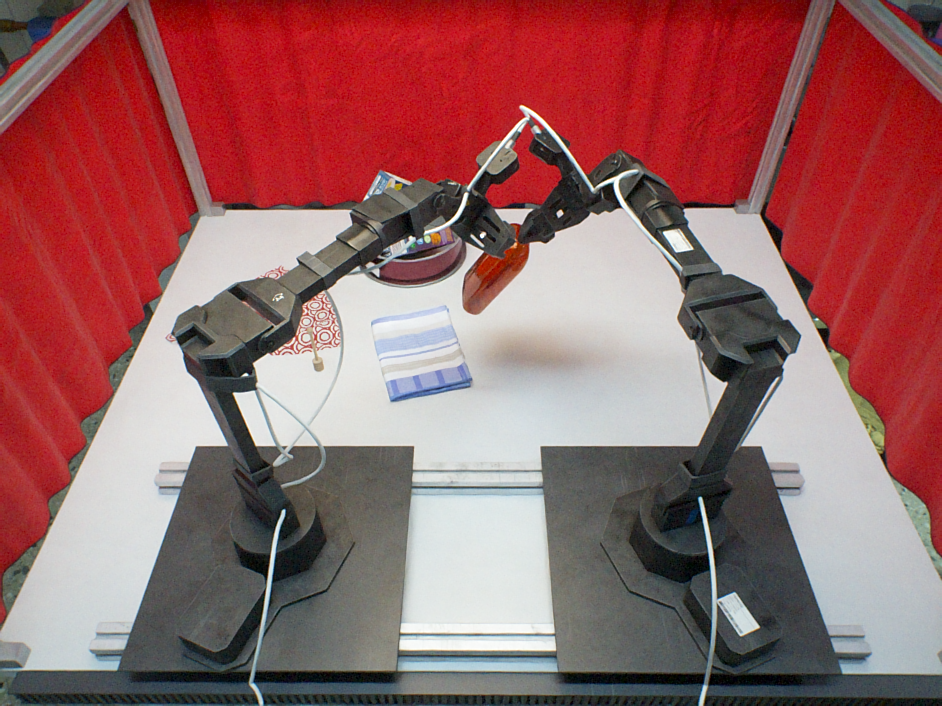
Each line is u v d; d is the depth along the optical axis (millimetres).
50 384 1180
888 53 1259
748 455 1191
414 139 1689
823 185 1476
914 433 1152
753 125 1647
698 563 989
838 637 986
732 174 1737
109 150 1405
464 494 1197
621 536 1076
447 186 964
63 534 1152
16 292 1114
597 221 1756
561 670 946
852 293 1352
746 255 1653
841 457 1243
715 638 940
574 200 1031
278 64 1561
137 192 1501
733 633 924
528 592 1073
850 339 1388
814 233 1529
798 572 1042
